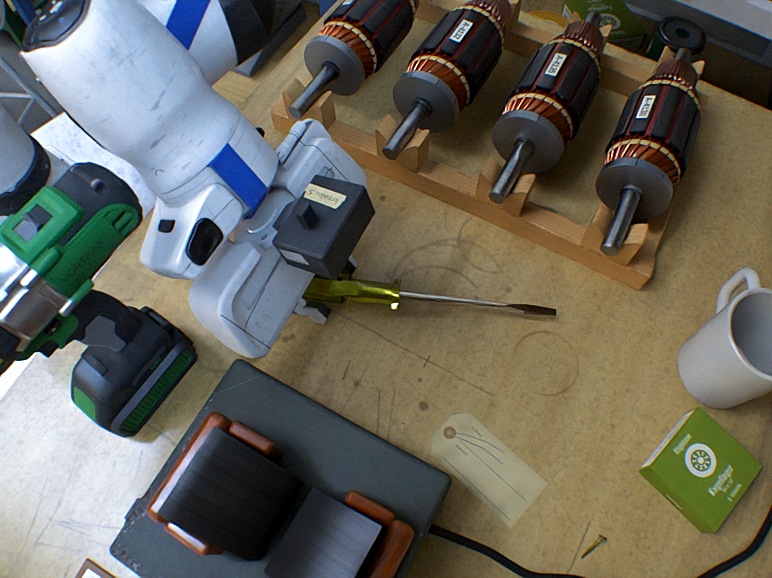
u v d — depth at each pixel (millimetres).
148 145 343
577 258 535
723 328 413
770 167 592
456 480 456
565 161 597
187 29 383
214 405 424
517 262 544
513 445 467
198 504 329
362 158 583
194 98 346
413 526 384
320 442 411
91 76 304
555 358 500
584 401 482
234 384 432
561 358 500
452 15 561
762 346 465
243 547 347
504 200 499
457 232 560
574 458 461
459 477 457
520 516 442
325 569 312
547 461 461
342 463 404
